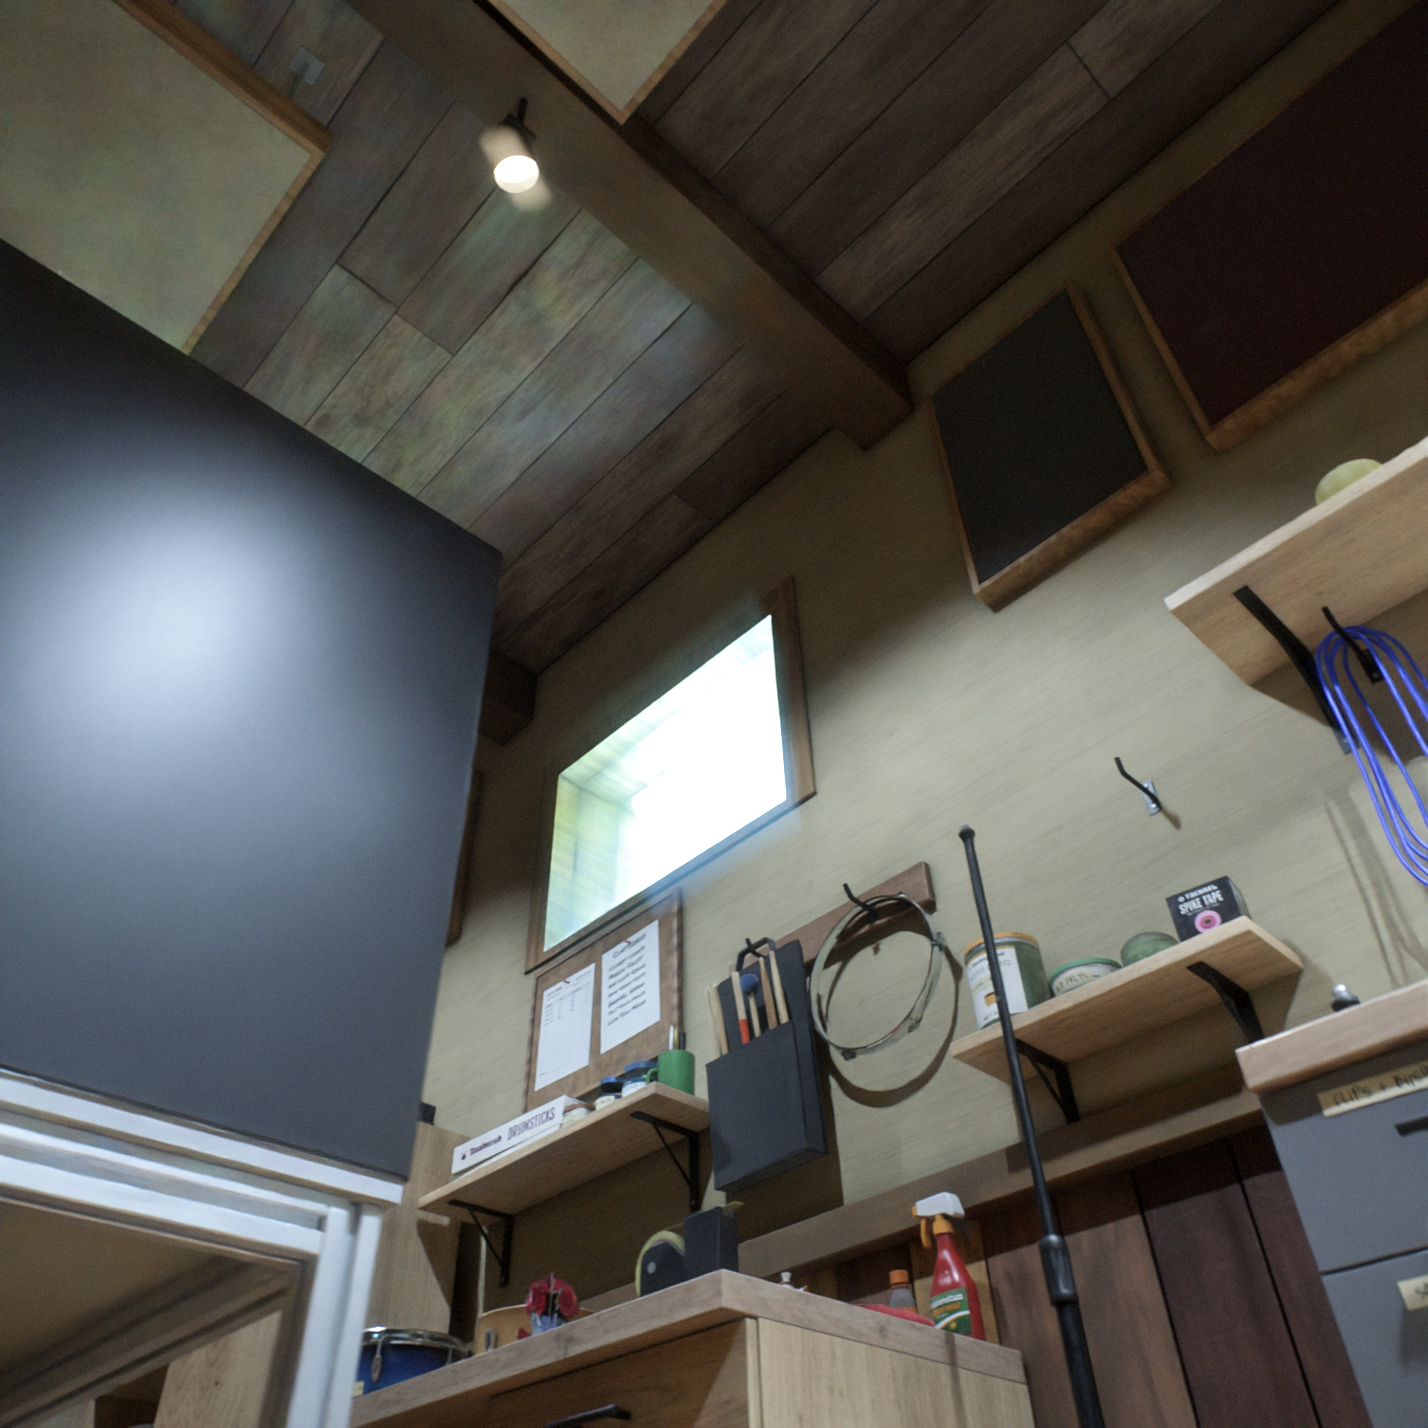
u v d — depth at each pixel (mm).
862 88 2745
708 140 2825
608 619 3981
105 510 1126
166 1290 1114
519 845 3704
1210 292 2423
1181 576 2206
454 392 3327
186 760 1047
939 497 2893
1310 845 1778
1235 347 2297
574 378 3302
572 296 3117
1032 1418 1679
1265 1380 1495
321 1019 1010
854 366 3046
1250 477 2192
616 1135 2488
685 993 2739
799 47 2676
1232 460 2244
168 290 2553
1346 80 2412
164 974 934
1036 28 2658
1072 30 2663
